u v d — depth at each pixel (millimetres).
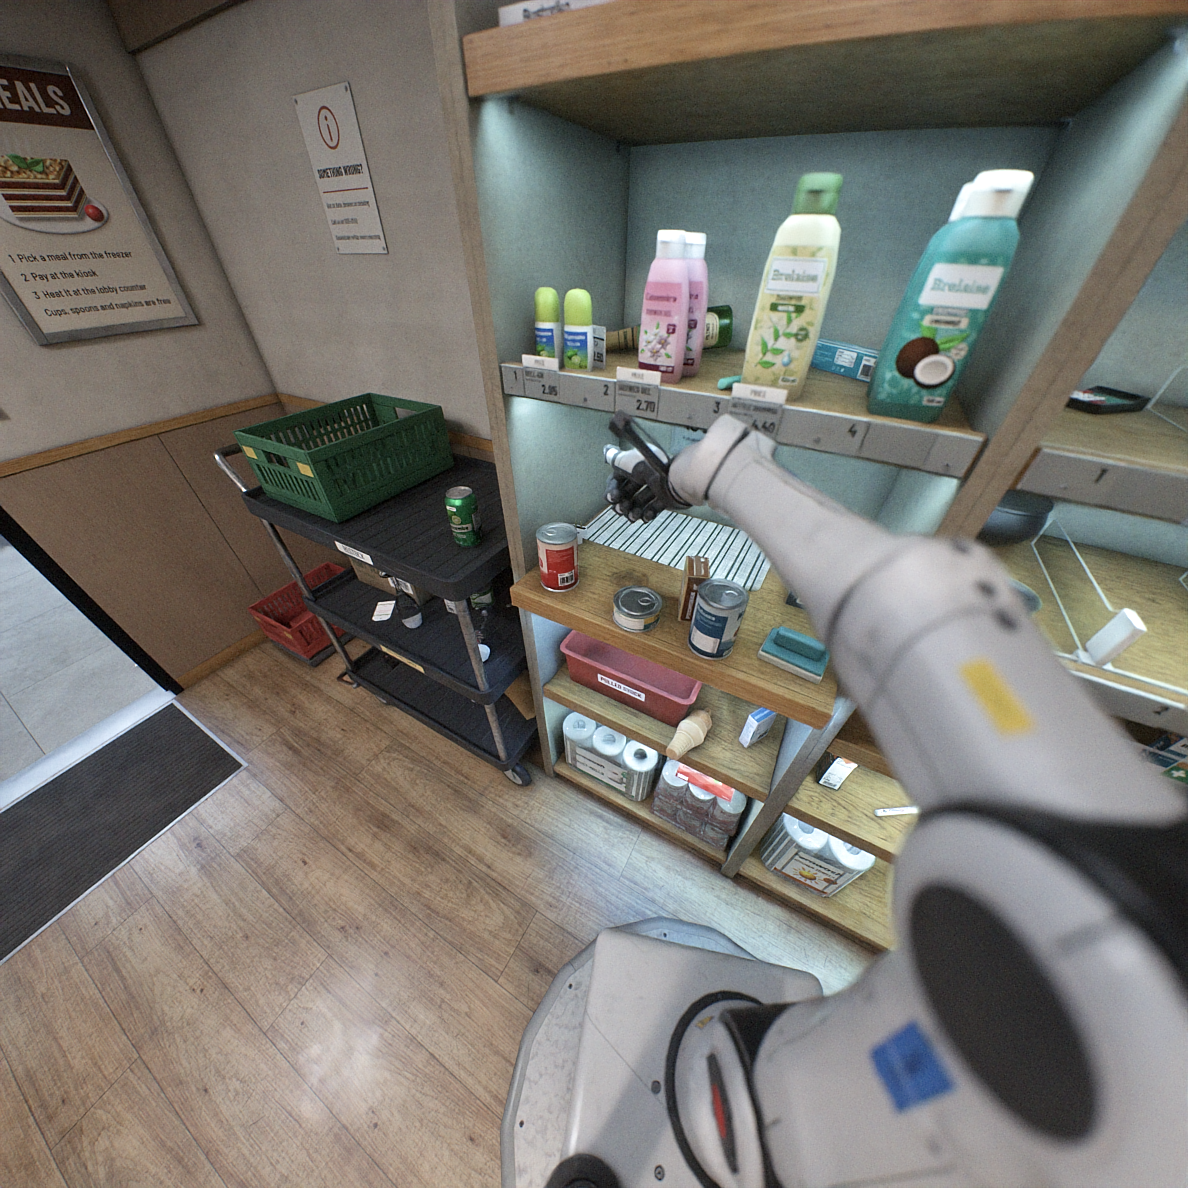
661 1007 490
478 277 534
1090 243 311
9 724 1550
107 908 1119
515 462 702
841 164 584
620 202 713
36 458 1158
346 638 1903
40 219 1023
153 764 1444
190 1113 843
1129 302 296
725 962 523
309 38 836
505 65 396
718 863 1249
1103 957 88
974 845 120
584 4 370
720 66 379
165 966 1030
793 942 1102
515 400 651
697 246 501
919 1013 154
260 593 1840
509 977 1041
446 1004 998
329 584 1360
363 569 1333
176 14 920
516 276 569
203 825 1298
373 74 821
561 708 1274
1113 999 85
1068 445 412
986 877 114
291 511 1040
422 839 1287
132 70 1067
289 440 1079
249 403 1574
